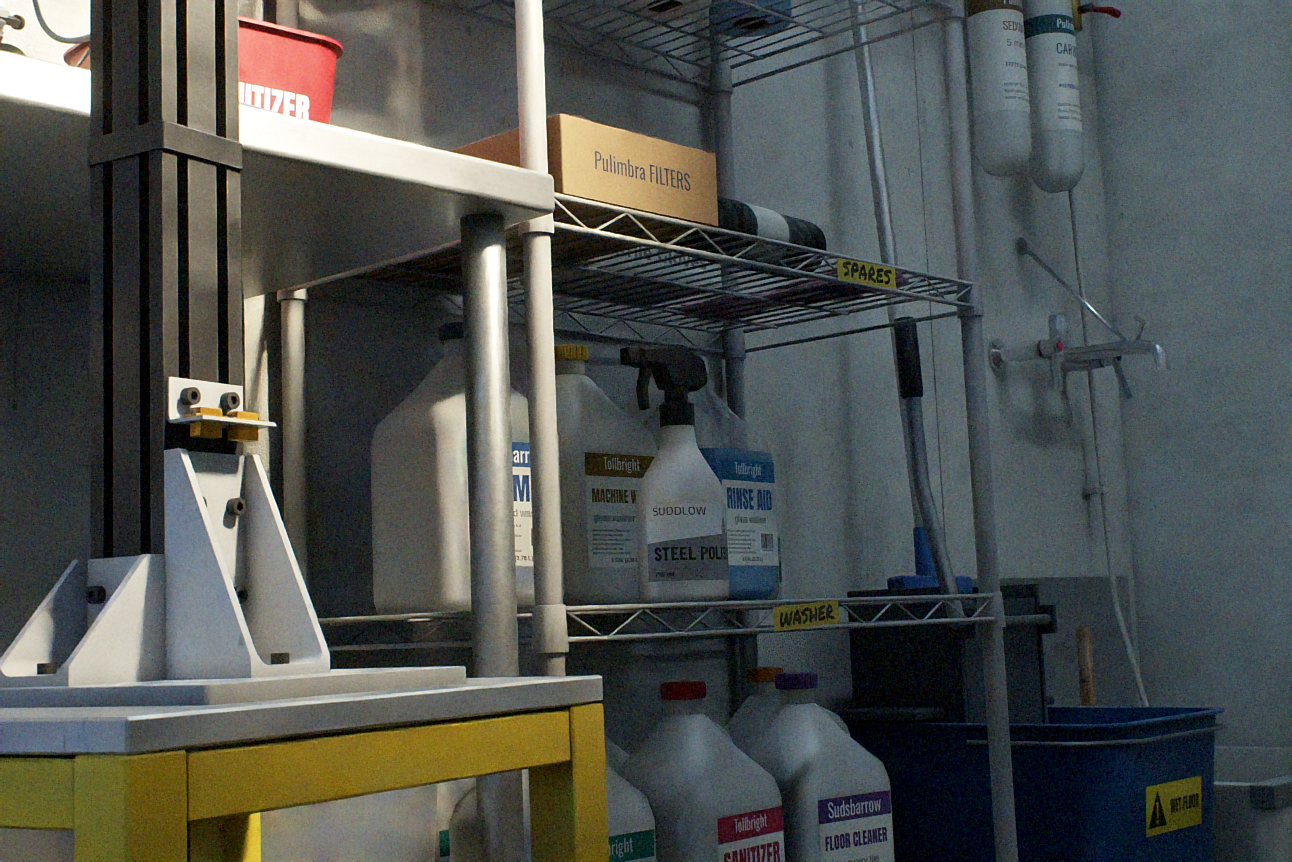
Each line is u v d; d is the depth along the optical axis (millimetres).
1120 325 3129
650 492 1667
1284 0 2953
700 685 1711
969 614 2197
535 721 955
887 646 2282
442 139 1976
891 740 2205
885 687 2280
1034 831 2063
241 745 770
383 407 1866
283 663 922
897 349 2258
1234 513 2956
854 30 2531
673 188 1637
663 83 2278
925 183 2720
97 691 839
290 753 789
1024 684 2310
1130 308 3117
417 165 1309
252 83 1493
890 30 2701
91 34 991
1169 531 3037
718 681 2219
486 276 1396
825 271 1911
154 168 952
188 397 937
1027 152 2716
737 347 2267
